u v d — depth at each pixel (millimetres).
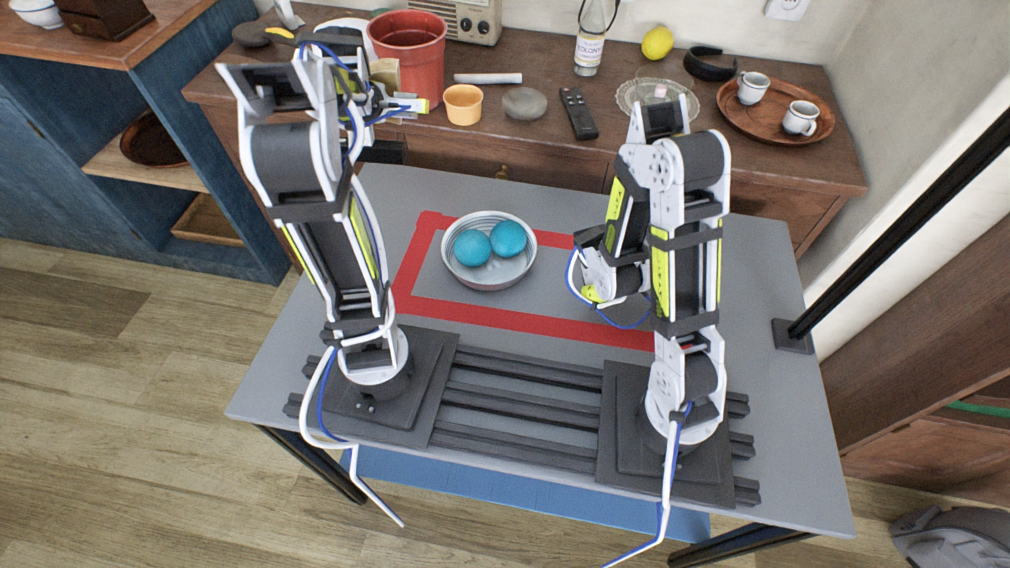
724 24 1193
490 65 1173
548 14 1252
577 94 1078
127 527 1253
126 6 1035
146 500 1293
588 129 1000
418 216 955
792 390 755
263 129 378
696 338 574
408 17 1007
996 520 1081
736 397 712
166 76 1121
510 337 797
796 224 1075
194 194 1795
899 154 909
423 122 1029
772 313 841
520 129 1024
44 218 1630
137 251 1698
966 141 787
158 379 1500
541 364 736
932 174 846
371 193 990
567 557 1243
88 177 1392
